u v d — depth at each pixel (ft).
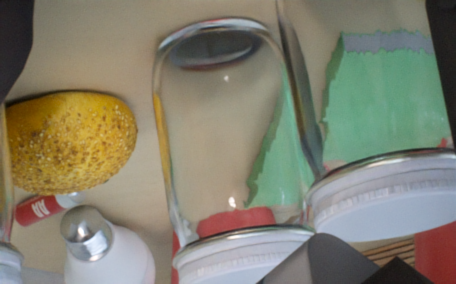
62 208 2.286
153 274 2.594
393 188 1.345
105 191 2.389
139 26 1.677
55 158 1.831
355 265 0.314
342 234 1.465
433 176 1.354
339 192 1.376
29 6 0.826
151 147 2.178
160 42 1.741
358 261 0.316
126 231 2.567
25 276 2.887
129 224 2.651
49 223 2.543
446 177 1.360
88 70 1.797
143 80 1.868
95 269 2.474
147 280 2.567
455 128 0.995
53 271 2.950
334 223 1.405
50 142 1.819
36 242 2.670
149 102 1.962
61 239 2.680
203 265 1.585
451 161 1.373
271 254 1.568
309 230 1.611
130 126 1.892
